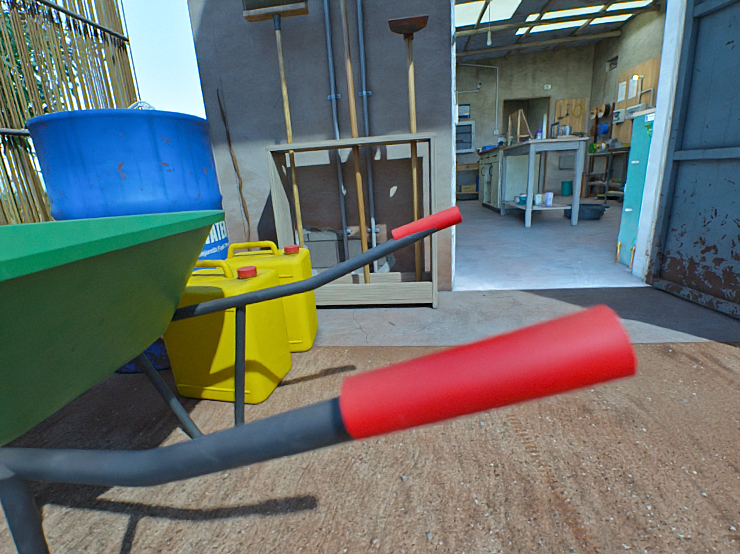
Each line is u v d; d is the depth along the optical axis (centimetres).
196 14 158.4
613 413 86.7
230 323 92.2
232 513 67.1
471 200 747.9
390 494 69.3
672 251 160.2
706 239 143.1
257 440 20.1
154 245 48.6
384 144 157.7
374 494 69.6
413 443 82.4
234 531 63.4
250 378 96.9
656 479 67.1
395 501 67.7
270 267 119.0
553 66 682.2
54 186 104.7
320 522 64.3
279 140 172.4
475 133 737.4
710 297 140.4
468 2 442.8
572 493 66.1
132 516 67.0
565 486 67.8
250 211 185.3
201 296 91.6
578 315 15.1
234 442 20.8
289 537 61.7
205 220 57.0
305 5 139.7
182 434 90.0
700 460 70.2
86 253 35.4
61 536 63.0
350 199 177.5
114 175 103.3
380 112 163.1
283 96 152.3
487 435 83.2
